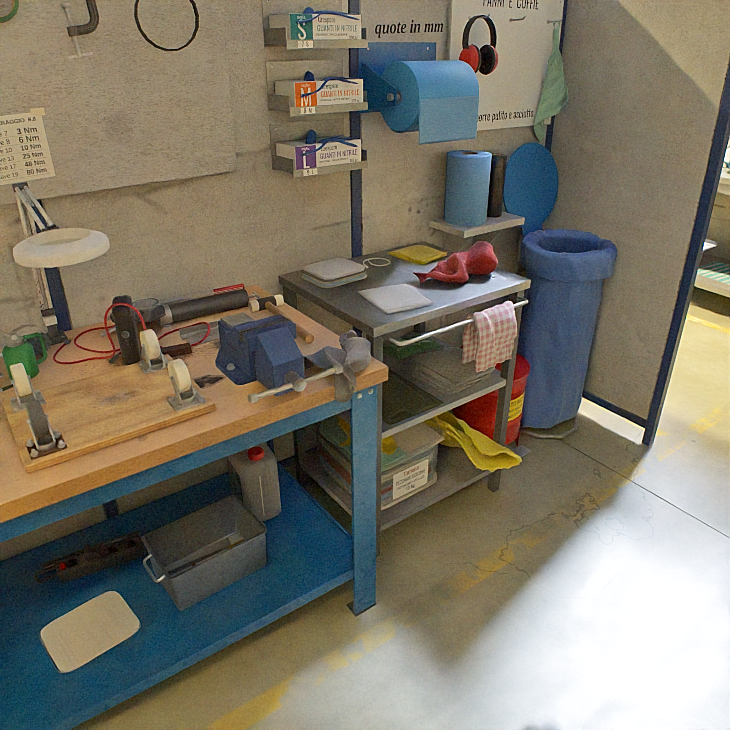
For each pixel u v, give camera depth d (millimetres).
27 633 1624
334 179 2099
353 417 1573
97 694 1469
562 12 2393
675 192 2293
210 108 1712
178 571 1826
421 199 2363
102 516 2061
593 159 2539
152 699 1667
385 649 1815
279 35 1690
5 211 1546
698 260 2314
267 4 1726
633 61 2274
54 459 1180
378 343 1756
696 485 2468
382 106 1960
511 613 1926
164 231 1818
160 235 1816
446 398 2099
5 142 1447
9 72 1396
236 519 1953
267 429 1422
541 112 2474
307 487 2490
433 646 1822
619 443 2738
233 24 1702
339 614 1931
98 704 1449
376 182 2207
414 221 2385
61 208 1624
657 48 2185
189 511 2070
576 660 1769
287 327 1404
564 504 2382
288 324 1415
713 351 3542
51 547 1914
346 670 1753
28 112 1452
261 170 1927
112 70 1526
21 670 1522
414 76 1836
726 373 3304
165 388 1413
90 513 2029
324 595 1999
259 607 1713
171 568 1816
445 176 2390
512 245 2786
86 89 1508
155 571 1793
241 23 1714
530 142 2600
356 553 1800
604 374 2806
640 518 2303
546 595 1987
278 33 1691
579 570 2080
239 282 2035
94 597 1739
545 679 1716
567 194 2695
